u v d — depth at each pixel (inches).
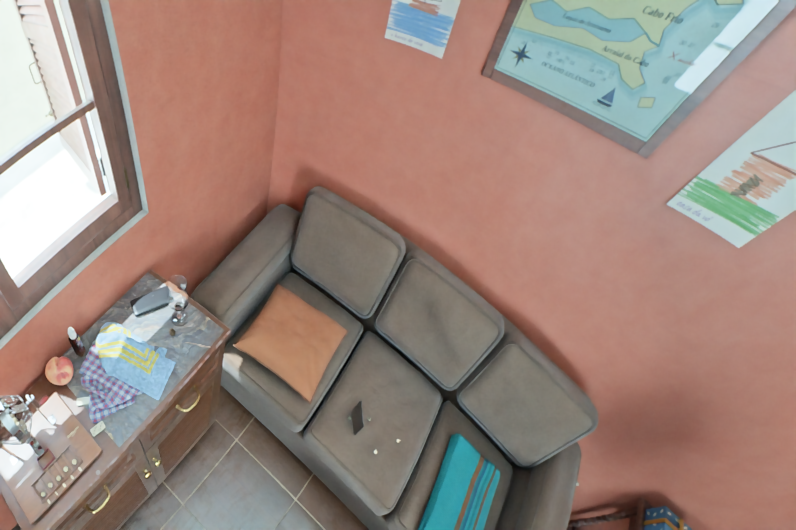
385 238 39.79
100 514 49.03
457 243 34.35
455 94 23.06
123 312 47.27
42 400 38.67
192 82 34.28
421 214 37.57
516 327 29.66
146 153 37.05
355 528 52.81
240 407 69.40
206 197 50.01
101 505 41.36
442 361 38.84
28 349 43.04
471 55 18.77
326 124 42.52
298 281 59.33
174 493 65.76
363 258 43.98
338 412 47.41
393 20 23.44
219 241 60.58
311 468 56.35
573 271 19.73
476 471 34.64
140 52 27.89
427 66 23.90
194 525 62.14
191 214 50.02
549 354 26.75
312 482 58.96
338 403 48.06
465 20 17.03
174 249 52.36
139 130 34.30
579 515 27.78
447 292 34.09
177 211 47.35
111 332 44.89
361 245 43.18
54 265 39.68
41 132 29.02
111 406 40.79
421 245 40.52
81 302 44.94
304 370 47.50
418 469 40.30
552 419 23.99
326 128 43.02
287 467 61.62
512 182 22.48
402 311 41.94
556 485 24.35
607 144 11.49
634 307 14.22
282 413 51.44
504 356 29.17
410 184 36.43
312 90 40.30
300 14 32.55
